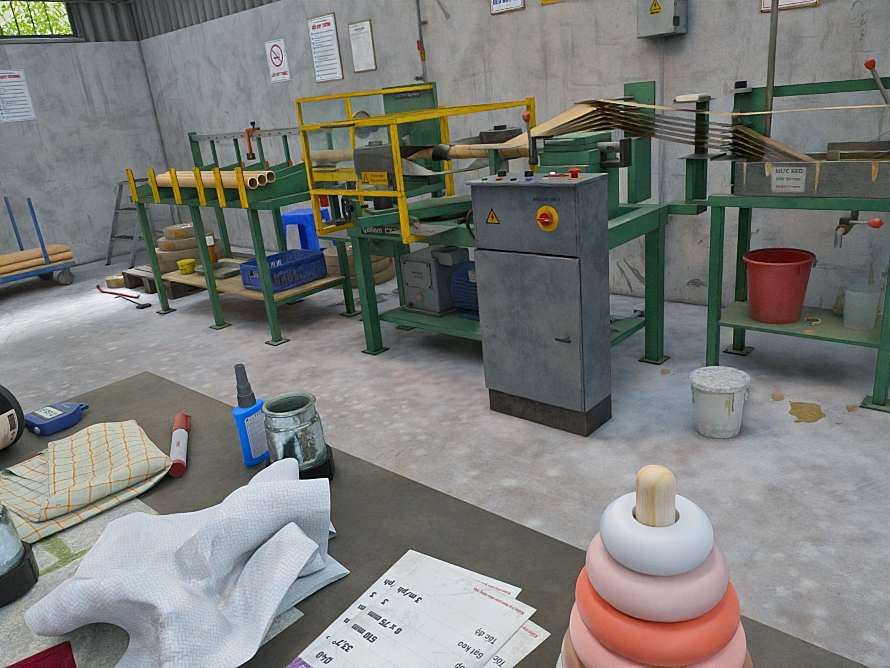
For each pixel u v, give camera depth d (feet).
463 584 1.720
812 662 1.399
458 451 8.031
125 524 2.085
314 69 16.743
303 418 2.153
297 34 16.782
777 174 7.929
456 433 8.458
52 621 1.504
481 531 1.924
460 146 9.818
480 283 8.290
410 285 11.127
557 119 9.509
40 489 2.324
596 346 7.856
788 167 7.827
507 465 7.624
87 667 1.585
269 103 18.394
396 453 8.136
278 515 1.736
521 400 8.545
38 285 19.335
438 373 10.321
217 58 19.325
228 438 2.639
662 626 1.145
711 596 1.131
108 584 1.491
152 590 1.480
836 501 6.420
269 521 1.730
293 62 17.212
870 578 5.447
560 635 1.535
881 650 4.789
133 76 21.933
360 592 1.736
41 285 19.293
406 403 9.430
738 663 1.176
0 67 19.268
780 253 9.013
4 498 2.258
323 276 13.334
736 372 7.787
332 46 16.068
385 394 9.788
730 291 11.599
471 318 10.560
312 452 2.187
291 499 1.749
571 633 1.284
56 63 20.275
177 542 1.927
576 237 7.241
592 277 7.541
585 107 9.566
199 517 2.104
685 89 11.036
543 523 6.558
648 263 9.458
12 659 1.634
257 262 11.956
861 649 4.814
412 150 10.182
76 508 2.167
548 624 1.570
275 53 17.552
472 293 10.400
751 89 8.587
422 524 1.984
